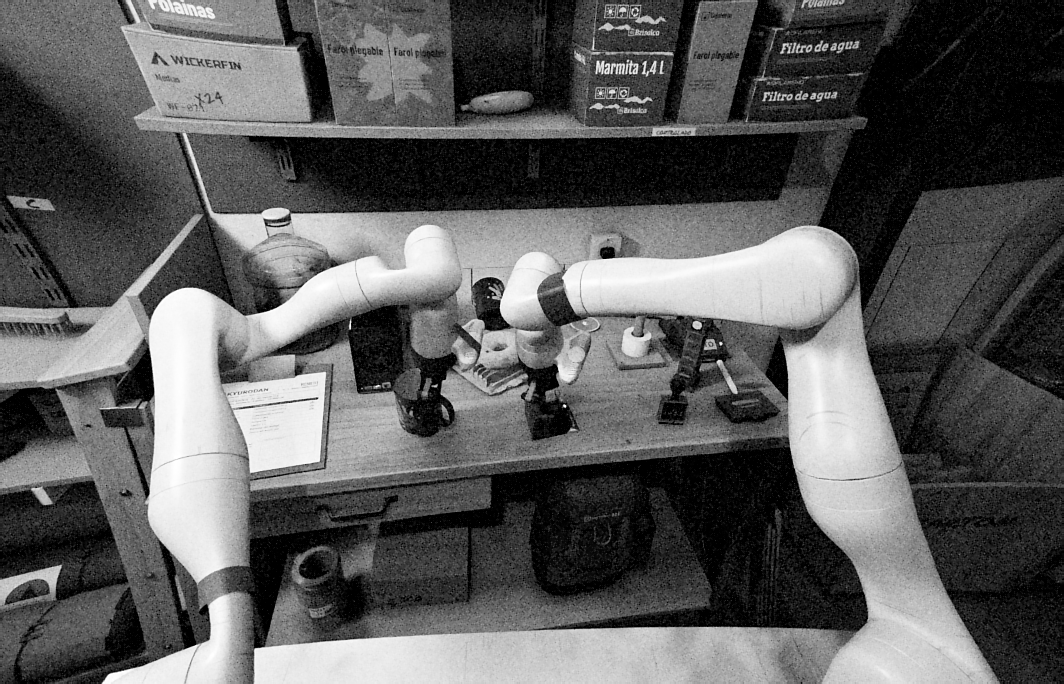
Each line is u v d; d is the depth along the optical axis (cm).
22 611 146.8
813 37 105.8
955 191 159.9
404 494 108.4
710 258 56.5
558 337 82.6
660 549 166.8
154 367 70.8
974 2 120.9
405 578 143.3
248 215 131.2
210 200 127.4
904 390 192.3
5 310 121.4
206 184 125.5
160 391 68.9
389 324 111.5
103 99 115.1
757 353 181.2
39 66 112.3
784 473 184.8
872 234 140.2
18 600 152.9
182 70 92.3
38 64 112.1
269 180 126.9
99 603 145.6
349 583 154.9
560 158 134.6
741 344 178.0
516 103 110.9
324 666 87.2
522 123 106.3
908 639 60.6
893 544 56.3
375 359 114.9
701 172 142.8
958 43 115.9
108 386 101.2
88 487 161.6
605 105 104.1
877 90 132.4
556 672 87.1
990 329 186.1
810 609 177.3
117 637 143.6
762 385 126.5
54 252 129.0
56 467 128.7
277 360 122.8
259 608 150.3
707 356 131.7
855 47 108.5
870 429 55.3
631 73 101.9
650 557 164.5
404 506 110.2
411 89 97.7
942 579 181.6
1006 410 177.5
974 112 147.4
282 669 87.0
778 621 173.5
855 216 145.1
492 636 91.1
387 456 104.4
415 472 101.9
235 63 92.6
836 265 50.2
